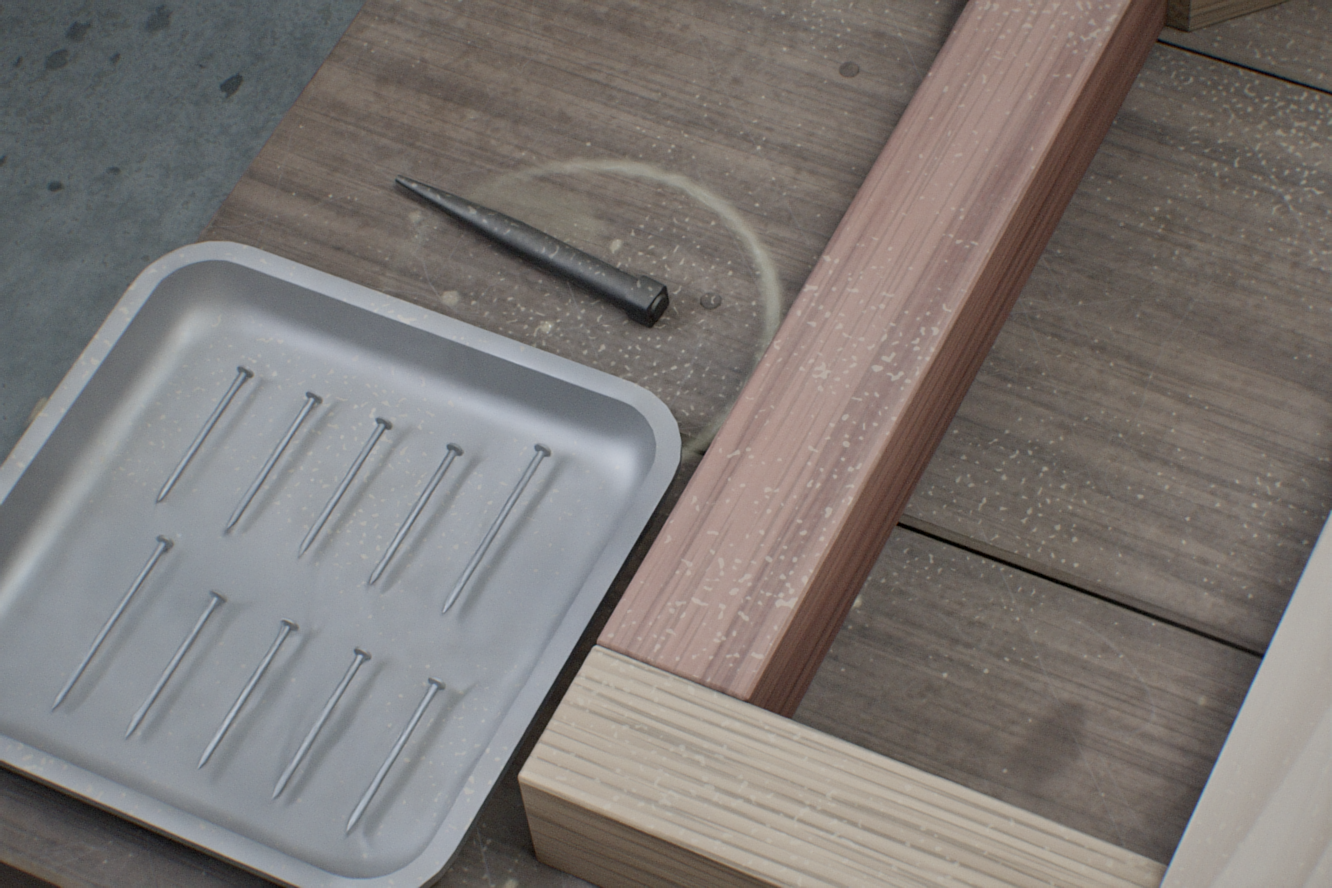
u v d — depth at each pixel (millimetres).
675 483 987
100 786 920
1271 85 1055
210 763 942
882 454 933
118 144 2086
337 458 1000
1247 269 1015
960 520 971
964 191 983
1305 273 1012
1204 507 967
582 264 1024
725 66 1079
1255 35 1068
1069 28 1016
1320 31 1067
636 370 1012
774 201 1045
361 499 990
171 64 2121
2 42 2144
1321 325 1000
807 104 1067
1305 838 836
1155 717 928
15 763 927
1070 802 915
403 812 928
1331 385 988
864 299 963
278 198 1062
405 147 1070
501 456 995
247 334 1029
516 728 920
